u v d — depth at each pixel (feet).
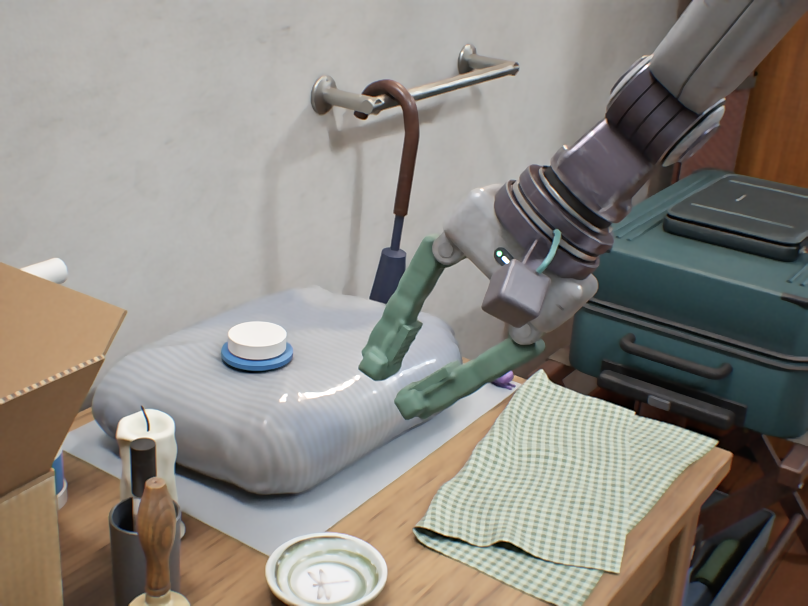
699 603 6.457
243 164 4.096
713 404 5.295
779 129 7.303
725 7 1.609
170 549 2.417
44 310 2.486
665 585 3.738
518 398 3.808
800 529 7.160
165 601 2.468
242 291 4.301
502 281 1.732
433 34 4.922
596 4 6.229
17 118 3.217
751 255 5.394
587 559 3.038
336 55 4.379
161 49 3.602
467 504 3.235
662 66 1.741
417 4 4.752
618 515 3.243
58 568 2.405
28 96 3.227
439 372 2.090
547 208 1.881
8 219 3.289
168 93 3.681
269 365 3.304
